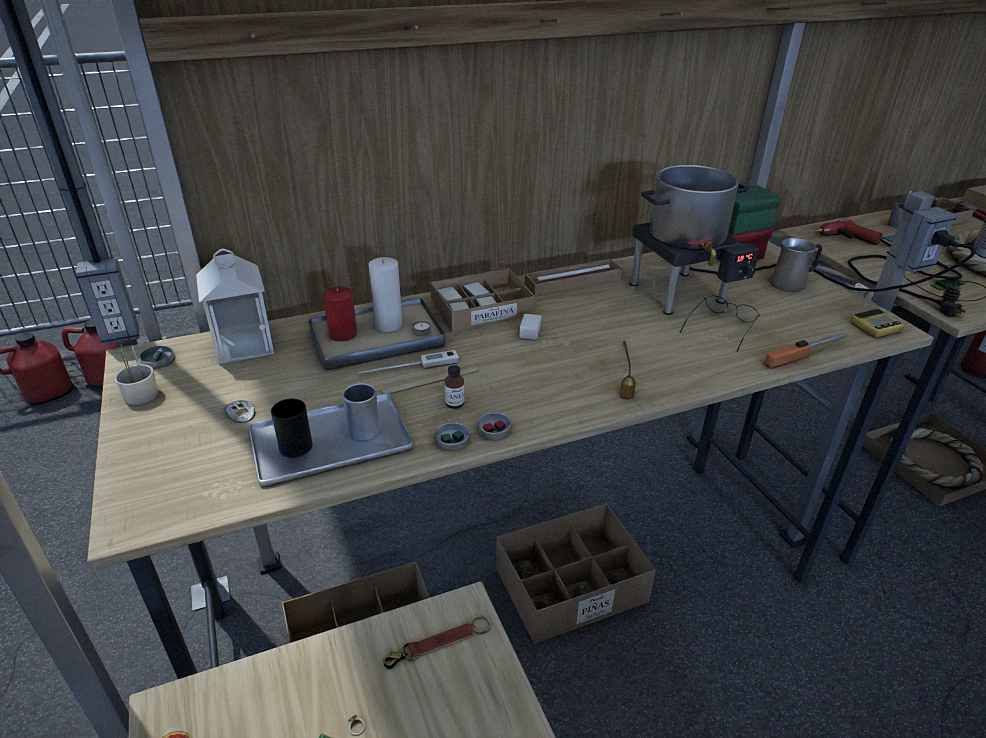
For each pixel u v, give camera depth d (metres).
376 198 1.614
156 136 1.341
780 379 1.411
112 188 2.640
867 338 1.537
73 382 2.811
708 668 1.816
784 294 1.699
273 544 2.137
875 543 2.172
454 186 1.673
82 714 1.695
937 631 1.916
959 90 2.143
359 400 1.243
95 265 1.395
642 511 2.270
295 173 1.514
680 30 1.680
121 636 1.871
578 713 1.713
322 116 1.472
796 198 2.124
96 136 2.529
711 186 1.610
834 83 1.944
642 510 2.274
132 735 0.912
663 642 1.877
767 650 1.861
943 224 1.521
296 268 1.631
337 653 1.013
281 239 1.580
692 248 1.538
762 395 2.321
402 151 1.578
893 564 2.105
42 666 1.796
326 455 1.196
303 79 1.420
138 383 1.283
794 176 2.073
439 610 1.075
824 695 1.759
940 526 2.234
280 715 0.936
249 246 1.561
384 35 1.382
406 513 2.250
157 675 1.780
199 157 1.424
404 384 1.366
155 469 1.166
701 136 1.868
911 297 1.695
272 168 1.490
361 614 1.933
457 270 1.801
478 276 1.661
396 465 1.182
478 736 0.917
